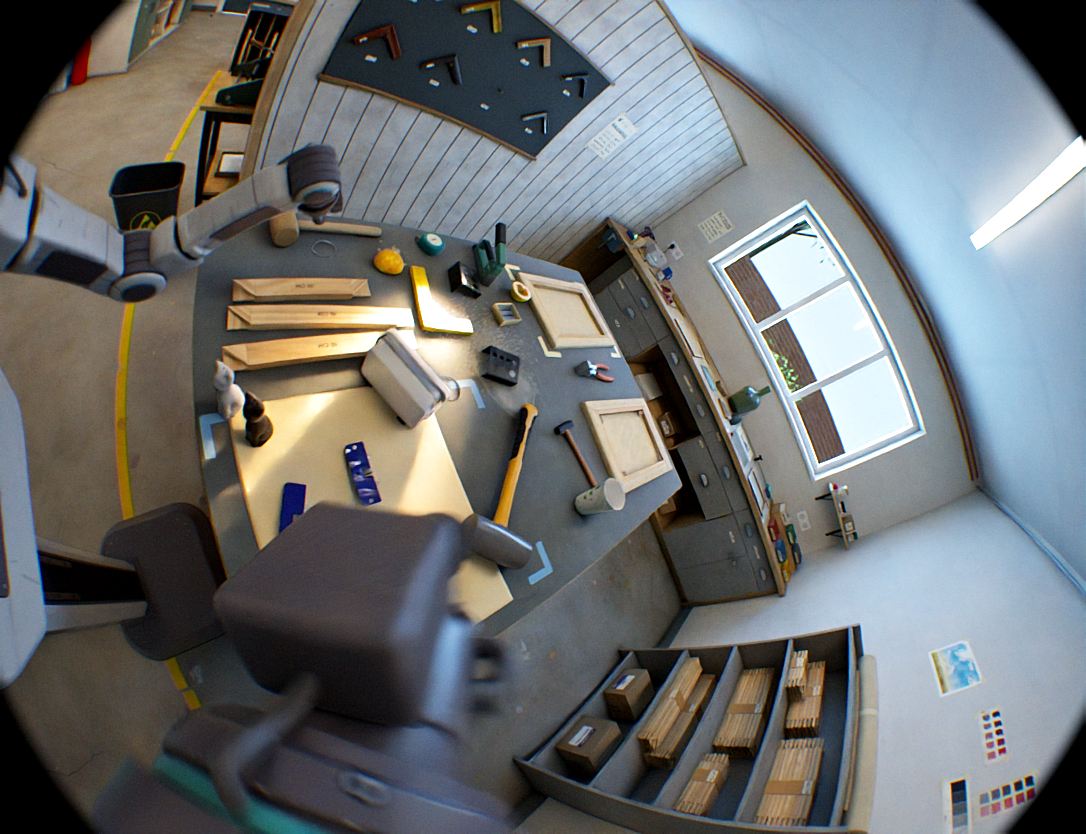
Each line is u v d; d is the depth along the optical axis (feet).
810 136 5.187
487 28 2.437
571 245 8.462
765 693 3.709
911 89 1.354
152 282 0.798
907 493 5.666
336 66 2.158
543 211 6.777
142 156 2.272
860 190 4.810
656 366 9.793
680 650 5.405
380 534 0.178
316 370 1.768
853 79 2.229
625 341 8.292
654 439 4.201
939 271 3.494
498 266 2.987
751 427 8.327
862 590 4.843
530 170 5.458
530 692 4.738
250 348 1.451
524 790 3.748
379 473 1.838
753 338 7.797
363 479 1.715
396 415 2.052
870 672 2.761
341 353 1.863
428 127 3.765
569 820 3.034
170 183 2.367
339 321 1.917
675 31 2.871
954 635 2.288
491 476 2.392
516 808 3.468
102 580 0.939
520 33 2.634
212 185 2.967
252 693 2.320
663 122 4.965
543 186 6.006
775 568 6.555
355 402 1.884
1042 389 1.572
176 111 2.714
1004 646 1.360
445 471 2.151
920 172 2.424
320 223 1.345
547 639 5.413
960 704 1.381
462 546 0.394
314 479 1.561
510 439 2.647
